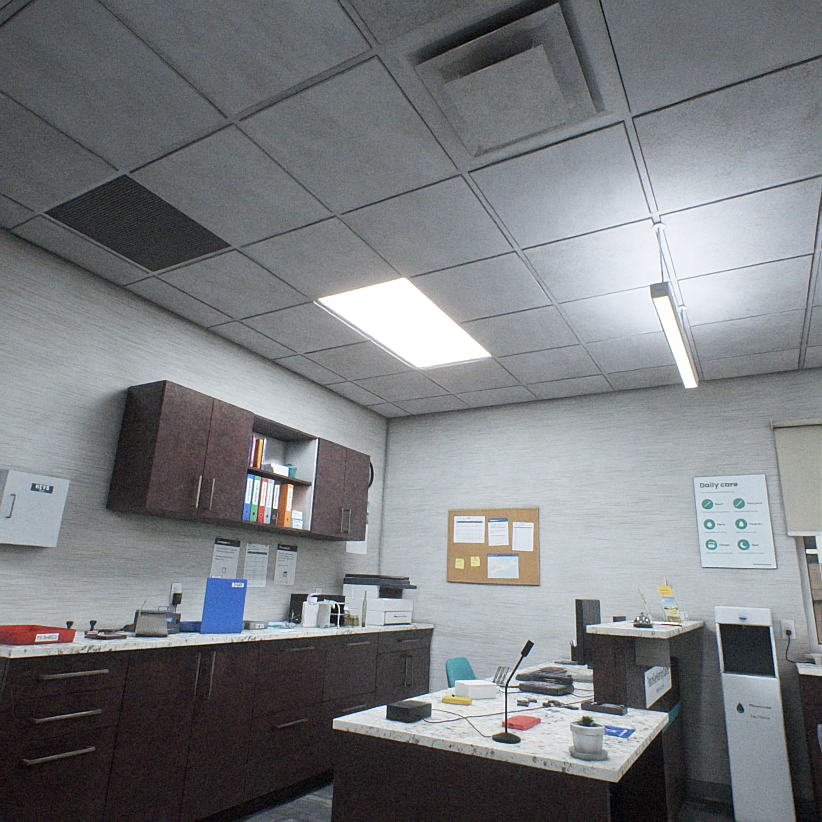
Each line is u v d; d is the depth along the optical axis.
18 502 2.686
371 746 1.965
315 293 3.323
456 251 2.850
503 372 4.390
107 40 1.806
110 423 3.215
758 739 3.387
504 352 4.021
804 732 3.573
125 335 3.351
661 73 1.834
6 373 2.785
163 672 2.714
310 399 4.729
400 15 1.686
